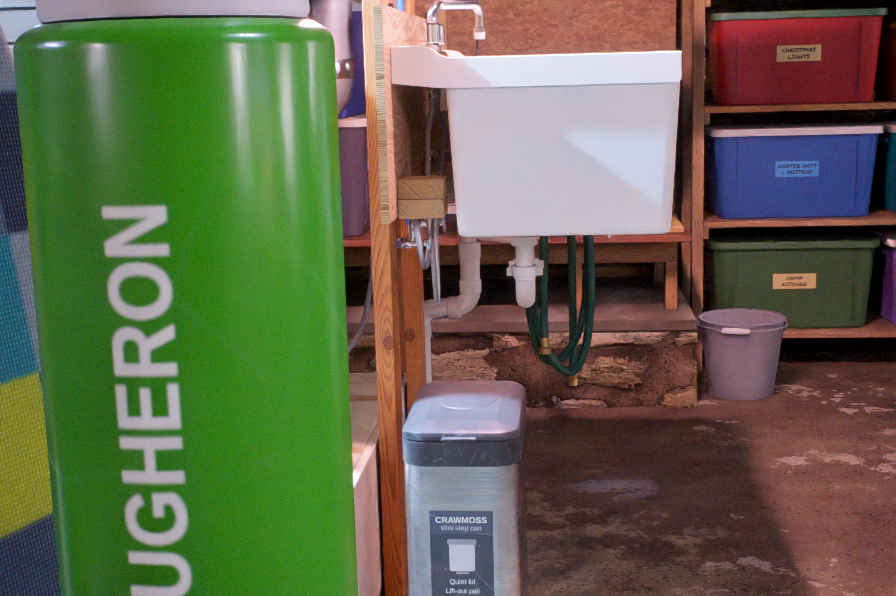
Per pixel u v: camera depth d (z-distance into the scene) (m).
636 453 3.589
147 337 0.095
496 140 2.402
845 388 4.235
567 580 2.714
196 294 0.095
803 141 4.400
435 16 2.652
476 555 2.185
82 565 0.101
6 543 0.393
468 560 2.188
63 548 0.105
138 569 0.099
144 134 0.092
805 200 4.453
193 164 0.093
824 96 4.388
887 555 2.802
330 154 0.102
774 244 4.457
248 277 0.096
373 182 2.461
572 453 3.605
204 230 0.094
